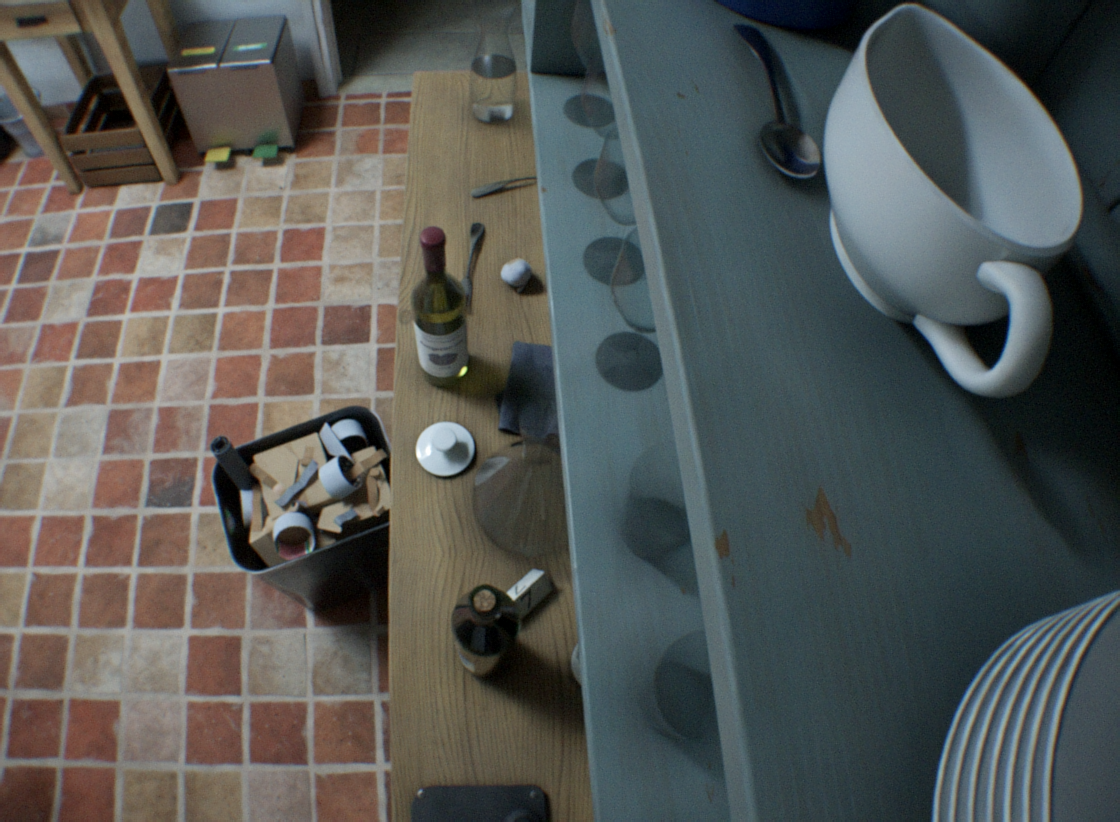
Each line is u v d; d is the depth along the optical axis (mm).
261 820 1514
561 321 683
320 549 1358
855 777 193
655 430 636
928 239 217
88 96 2327
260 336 2153
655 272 284
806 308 275
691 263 280
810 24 375
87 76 2347
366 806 1561
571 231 740
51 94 2472
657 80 337
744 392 254
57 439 1918
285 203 2427
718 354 260
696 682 534
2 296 2141
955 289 221
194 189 2430
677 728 516
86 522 1812
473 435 1039
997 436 255
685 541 589
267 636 1730
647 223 293
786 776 192
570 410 638
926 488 242
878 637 214
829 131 262
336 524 1418
